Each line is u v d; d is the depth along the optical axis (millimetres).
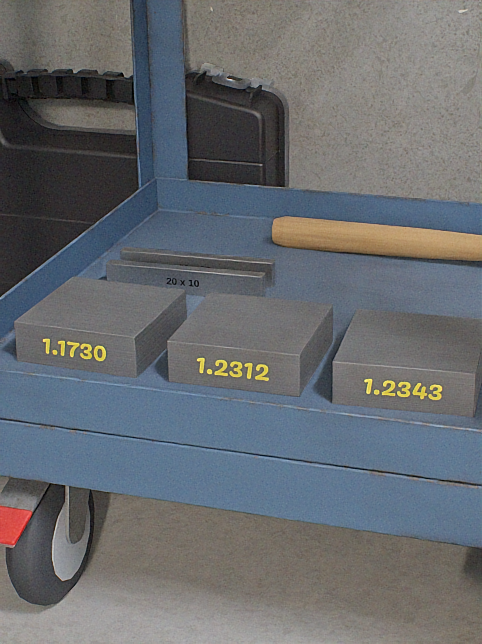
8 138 1325
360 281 1105
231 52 1287
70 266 1111
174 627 975
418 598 1002
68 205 1321
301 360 910
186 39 1296
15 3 1336
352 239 1151
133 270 1090
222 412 853
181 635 966
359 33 1243
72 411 887
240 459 861
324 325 964
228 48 1286
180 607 997
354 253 1164
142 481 890
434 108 1247
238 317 964
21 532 910
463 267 1130
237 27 1276
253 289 1068
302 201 1232
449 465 818
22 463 914
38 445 905
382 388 893
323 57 1262
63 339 956
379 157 1280
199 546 1071
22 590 964
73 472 904
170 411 864
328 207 1226
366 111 1268
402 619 979
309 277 1115
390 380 889
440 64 1231
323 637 961
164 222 1246
